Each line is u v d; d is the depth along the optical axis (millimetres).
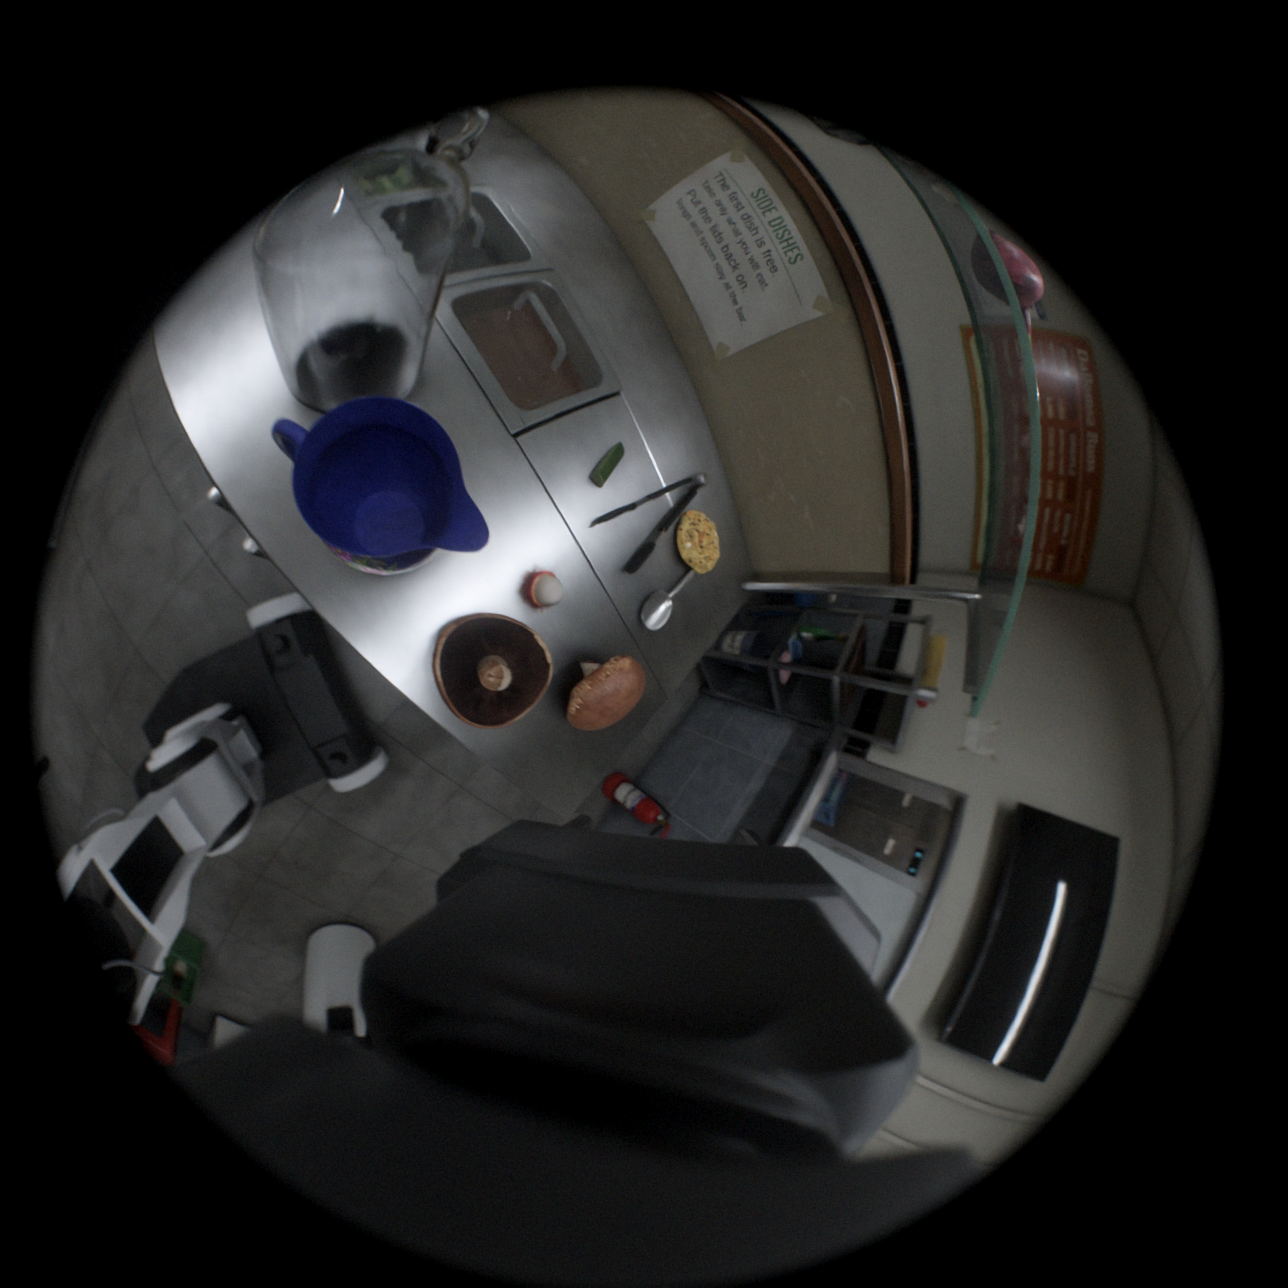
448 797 1116
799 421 328
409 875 1056
